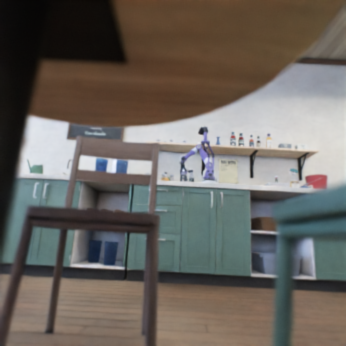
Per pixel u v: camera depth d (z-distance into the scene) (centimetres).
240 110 329.5
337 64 344.6
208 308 155.2
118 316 131.0
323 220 36.0
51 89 62.9
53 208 75.4
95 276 234.2
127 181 122.2
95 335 105.2
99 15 40.1
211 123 325.0
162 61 50.8
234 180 307.9
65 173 308.4
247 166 312.3
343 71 344.0
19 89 33.6
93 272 235.0
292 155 306.6
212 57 48.9
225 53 47.7
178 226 238.2
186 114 72.0
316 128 324.6
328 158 315.6
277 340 44.4
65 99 67.3
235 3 37.5
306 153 296.1
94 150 124.9
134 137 319.8
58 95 65.5
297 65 345.6
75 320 121.7
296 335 117.4
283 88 337.4
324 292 228.3
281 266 46.6
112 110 72.0
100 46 46.7
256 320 136.6
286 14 38.9
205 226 239.1
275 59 48.5
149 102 66.6
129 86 59.9
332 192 29.7
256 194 270.4
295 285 233.9
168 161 313.0
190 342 103.2
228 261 232.1
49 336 101.7
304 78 341.1
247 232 237.5
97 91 62.7
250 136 303.0
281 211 43.3
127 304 154.5
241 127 324.1
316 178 267.6
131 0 37.9
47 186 245.9
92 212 76.3
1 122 31.6
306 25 40.6
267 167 312.3
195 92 60.9
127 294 180.4
